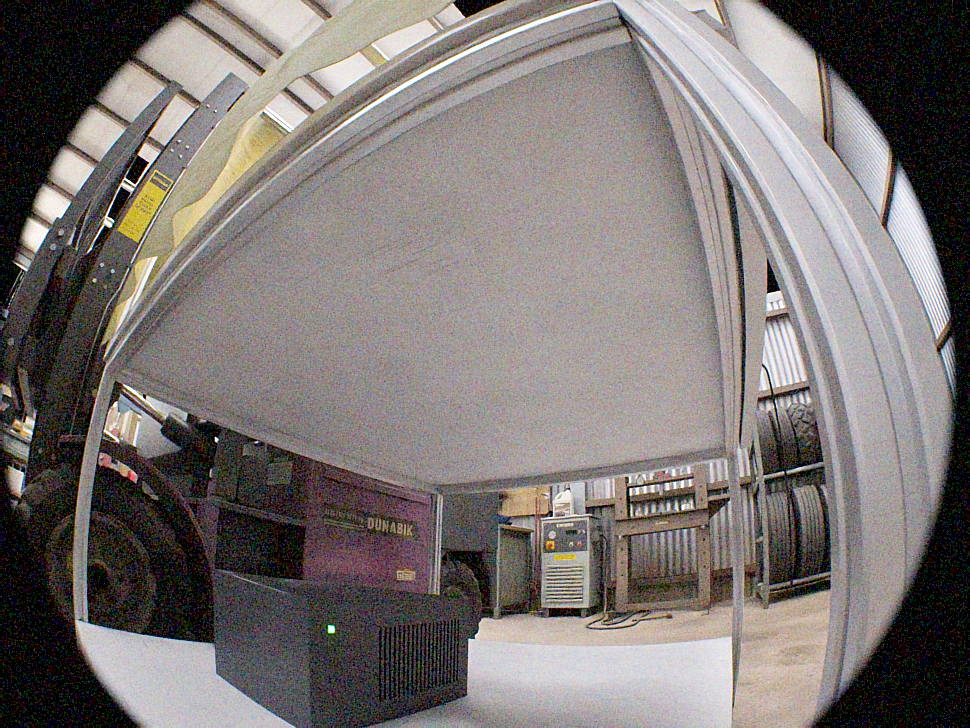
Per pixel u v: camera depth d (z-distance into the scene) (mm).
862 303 66
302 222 373
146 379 710
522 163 314
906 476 50
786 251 81
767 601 2163
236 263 422
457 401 784
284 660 429
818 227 71
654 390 718
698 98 107
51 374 735
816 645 1001
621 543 3338
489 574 2087
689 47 121
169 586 793
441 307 512
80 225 848
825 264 68
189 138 1198
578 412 822
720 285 391
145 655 441
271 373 692
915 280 2543
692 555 3453
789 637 1266
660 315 506
